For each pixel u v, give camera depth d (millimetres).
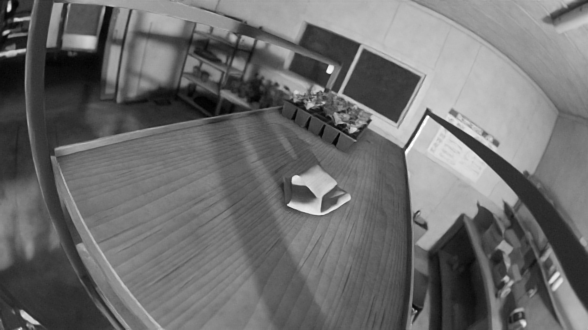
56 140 1948
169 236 234
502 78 1893
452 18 2064
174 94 4232
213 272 216
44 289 730
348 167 603
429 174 2637
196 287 193
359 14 2715
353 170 597
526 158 1804
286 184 402
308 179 381
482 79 2063
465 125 2286
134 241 207
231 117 594
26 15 3151
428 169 2636
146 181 292
